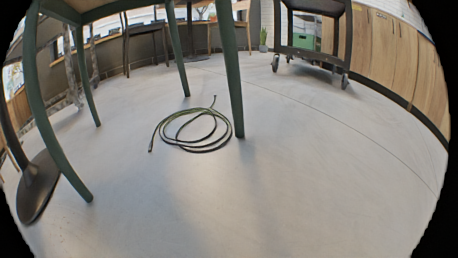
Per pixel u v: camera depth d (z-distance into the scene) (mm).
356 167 260
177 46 490
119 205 212
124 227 176
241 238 179
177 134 397
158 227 189
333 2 584
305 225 181
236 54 267
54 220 115
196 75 939
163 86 784
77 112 606
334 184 237
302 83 807
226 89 688
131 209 210
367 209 161
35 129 472
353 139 350
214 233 188
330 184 239
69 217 146
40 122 96
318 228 170
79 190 176
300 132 395
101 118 510
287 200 228
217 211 221
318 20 1281
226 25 229
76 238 116
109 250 129
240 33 2191
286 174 278
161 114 504
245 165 307
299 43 1535
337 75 1212
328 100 601
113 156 324
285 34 2060
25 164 122
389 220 108
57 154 133
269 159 317
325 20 1062
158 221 199
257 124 435
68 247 87
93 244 125
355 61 1003
